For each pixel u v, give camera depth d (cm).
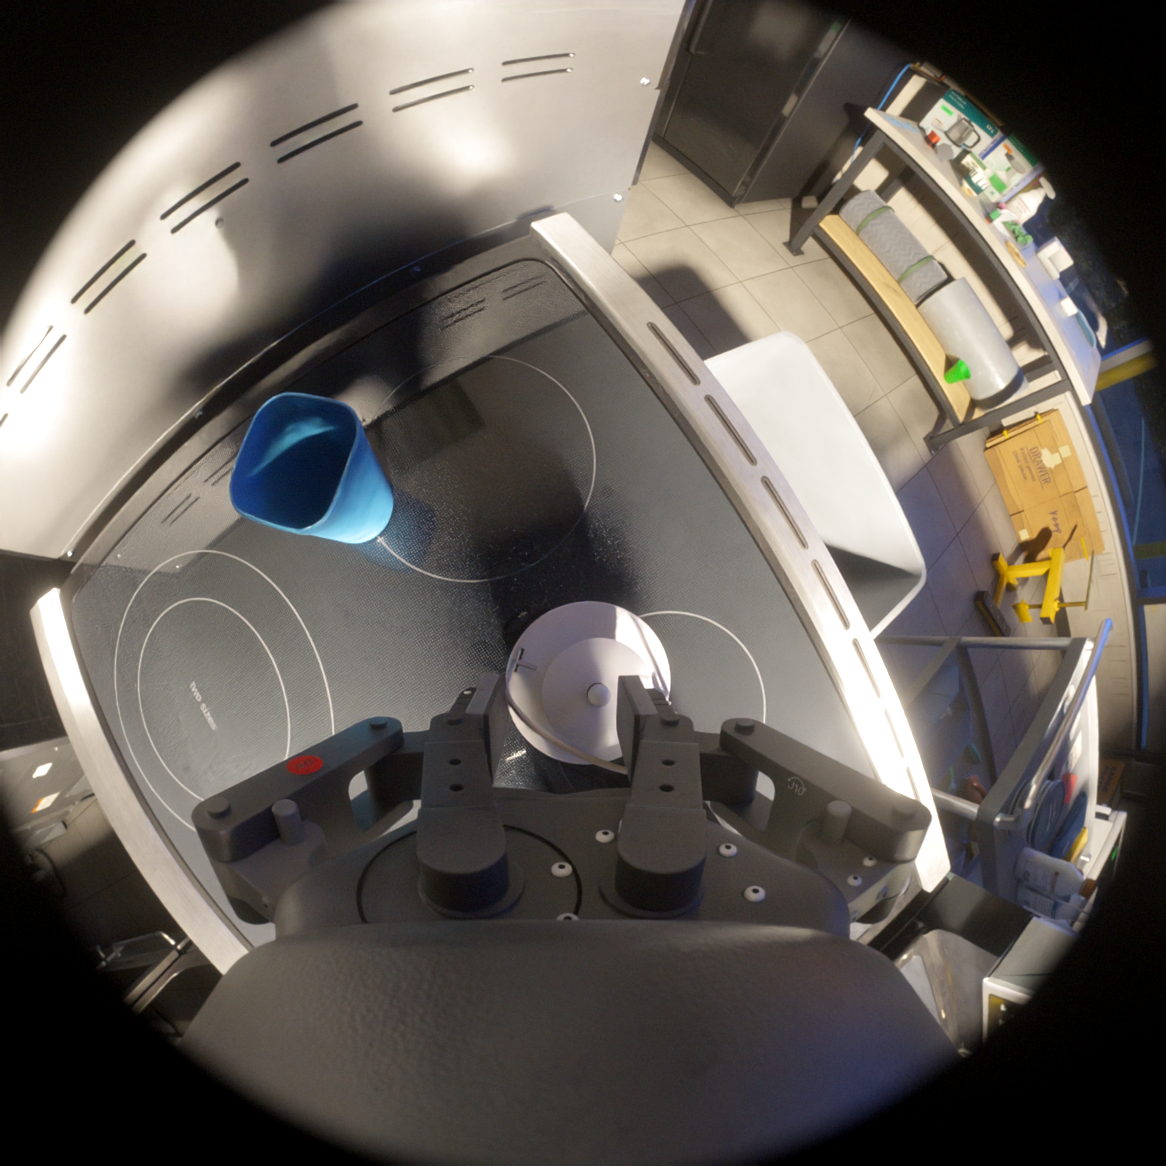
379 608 26.6
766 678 29.3
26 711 33.8
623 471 29.3
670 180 140.5
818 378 66.0
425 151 20.9
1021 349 112.0
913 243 107.7
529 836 6.4
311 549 26.3
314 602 26.1
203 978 58.2
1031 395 87.1
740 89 85.9
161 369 22.2
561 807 7.3
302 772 7.3
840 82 67.7
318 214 21.0
